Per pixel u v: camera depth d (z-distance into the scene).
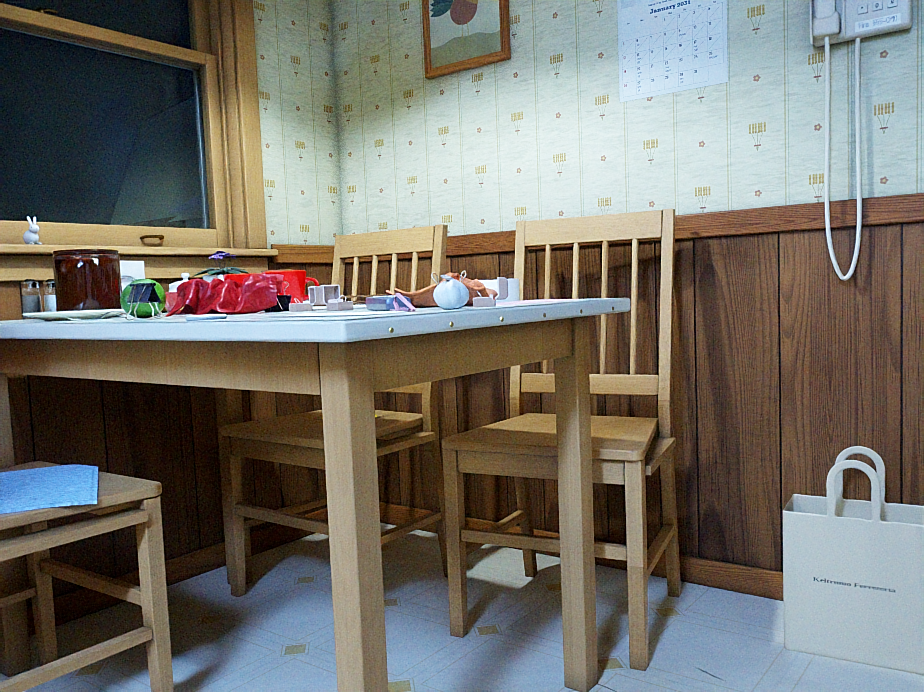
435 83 2.413
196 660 1.724
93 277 1.636
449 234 2.430
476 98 2.328
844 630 1.602
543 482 2.305
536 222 2.059
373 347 1.043
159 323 1.127
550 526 2.301
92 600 2.005
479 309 1.124
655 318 2.054
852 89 1.736
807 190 1.808
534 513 2.330
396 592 2.067
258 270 2.404
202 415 2.269
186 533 2.232
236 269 2.084
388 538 1.936
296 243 2.539
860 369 1.774
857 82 1.707
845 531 1.585
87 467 1.585
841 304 1.786
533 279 2.264
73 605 1.967
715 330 1.962
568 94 2.148
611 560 2.177
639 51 2.017
